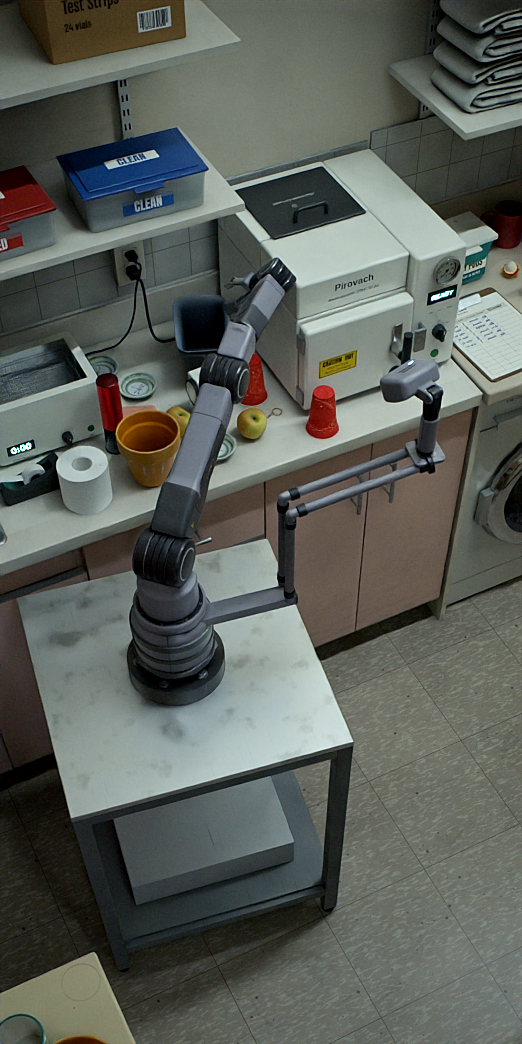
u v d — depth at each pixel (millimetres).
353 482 2838
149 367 2825
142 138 2338
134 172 2265
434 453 2078
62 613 2489
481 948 2915
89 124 2452
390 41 2629
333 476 2084
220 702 2356
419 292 2594
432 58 2671
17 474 2613
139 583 2154
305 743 2300
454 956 2903
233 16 2414
